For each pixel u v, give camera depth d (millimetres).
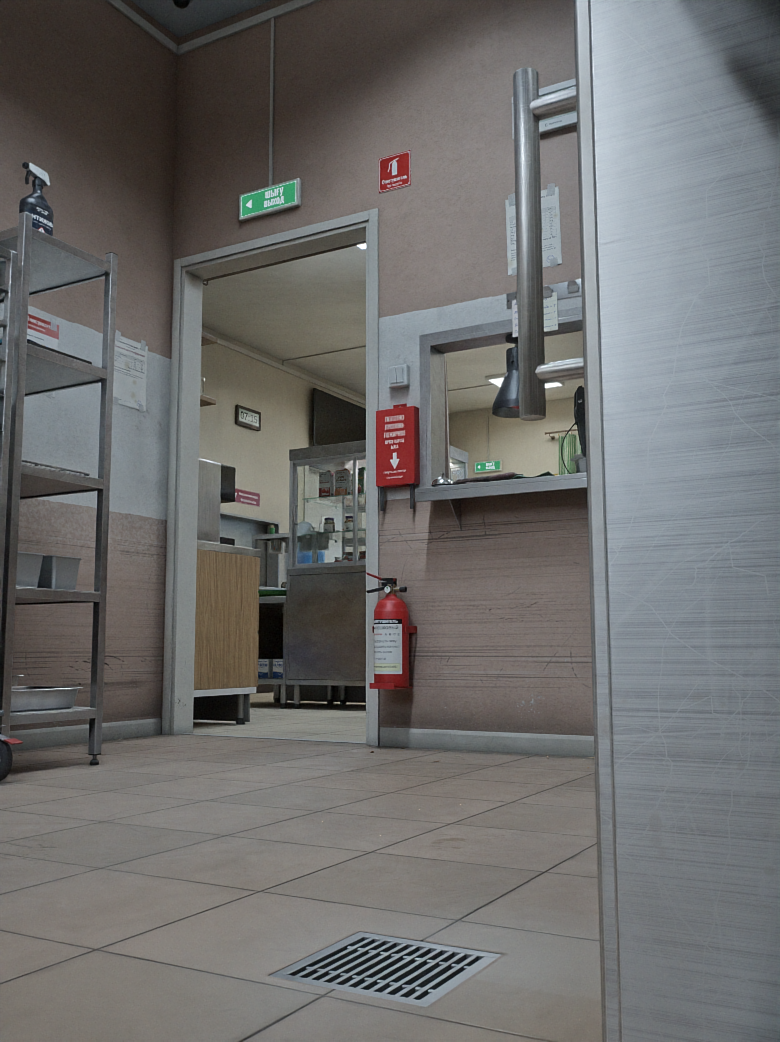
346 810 2223
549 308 3562
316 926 1291
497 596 3545
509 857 1716
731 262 322
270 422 8764
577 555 3414
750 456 312
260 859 1705
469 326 3718
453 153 3836
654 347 331
